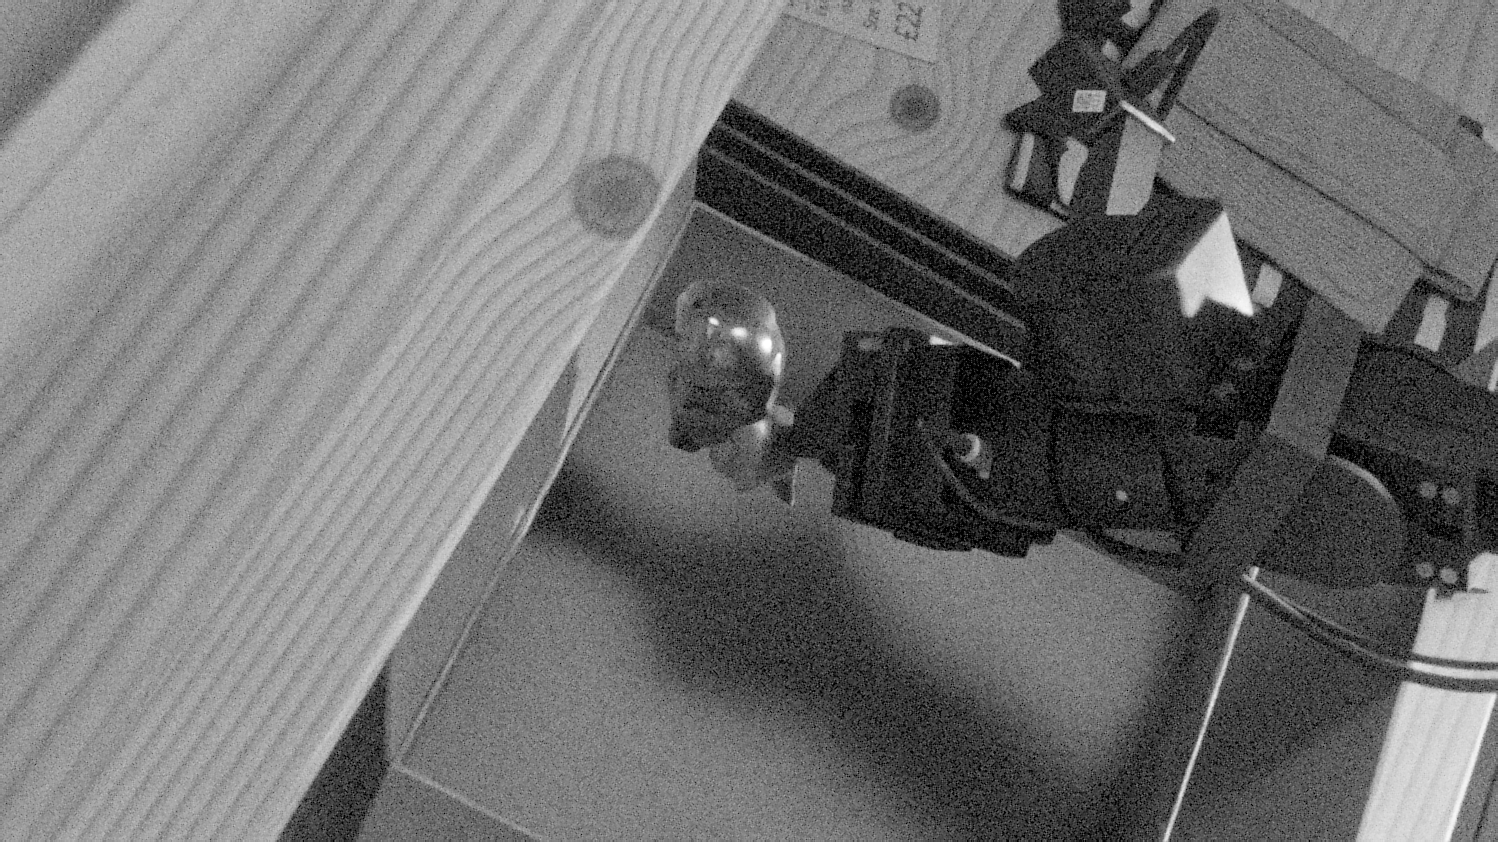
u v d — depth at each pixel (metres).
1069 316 1.407
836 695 1.615
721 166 1.746
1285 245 1.843
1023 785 1.617
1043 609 1.681
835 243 1.748
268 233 0.586
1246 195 1.851
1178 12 1.882
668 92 1.110
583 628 1.595
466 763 1.535
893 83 1.865
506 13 0.632
